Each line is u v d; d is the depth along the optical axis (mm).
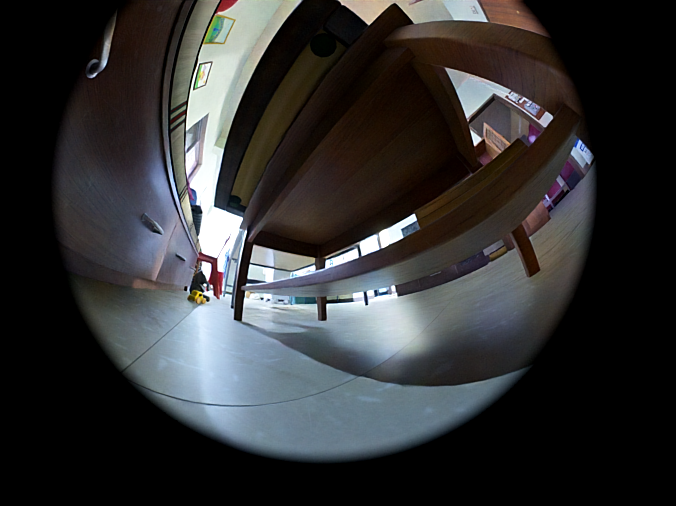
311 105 260
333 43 190
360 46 176
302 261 2119
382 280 153
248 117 285
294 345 197
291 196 462
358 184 433
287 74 250
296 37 175
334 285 141
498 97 1162
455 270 1106
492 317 77
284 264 2283
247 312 596
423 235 71
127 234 136
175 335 87
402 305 630
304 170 286
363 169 390
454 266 1137
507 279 167
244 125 298
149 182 205
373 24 144
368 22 1351
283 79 258
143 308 98
